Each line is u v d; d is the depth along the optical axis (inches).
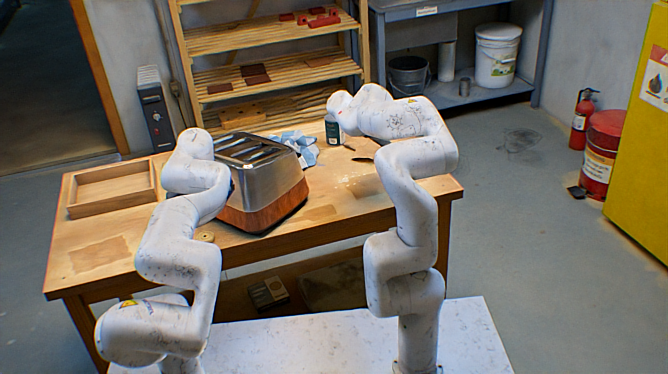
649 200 97.59
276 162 59.54
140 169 74.03
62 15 268.75
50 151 154.19
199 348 36.60
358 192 67.31
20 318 101.56
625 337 88.45
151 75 130.54
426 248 45.16
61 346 95.34
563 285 98.77
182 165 45.30
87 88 189.90
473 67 165.56
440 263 73.05
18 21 266.15
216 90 129.77
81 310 60.04
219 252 38.67
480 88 153.36
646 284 97.47
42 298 105.56
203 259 37.23
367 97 52.55
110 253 61.06
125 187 71.56
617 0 118.75
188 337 36.13
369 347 57.51
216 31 132.70
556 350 87.41
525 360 86.31
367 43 130.47
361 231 66.71
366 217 64.18
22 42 238.25
